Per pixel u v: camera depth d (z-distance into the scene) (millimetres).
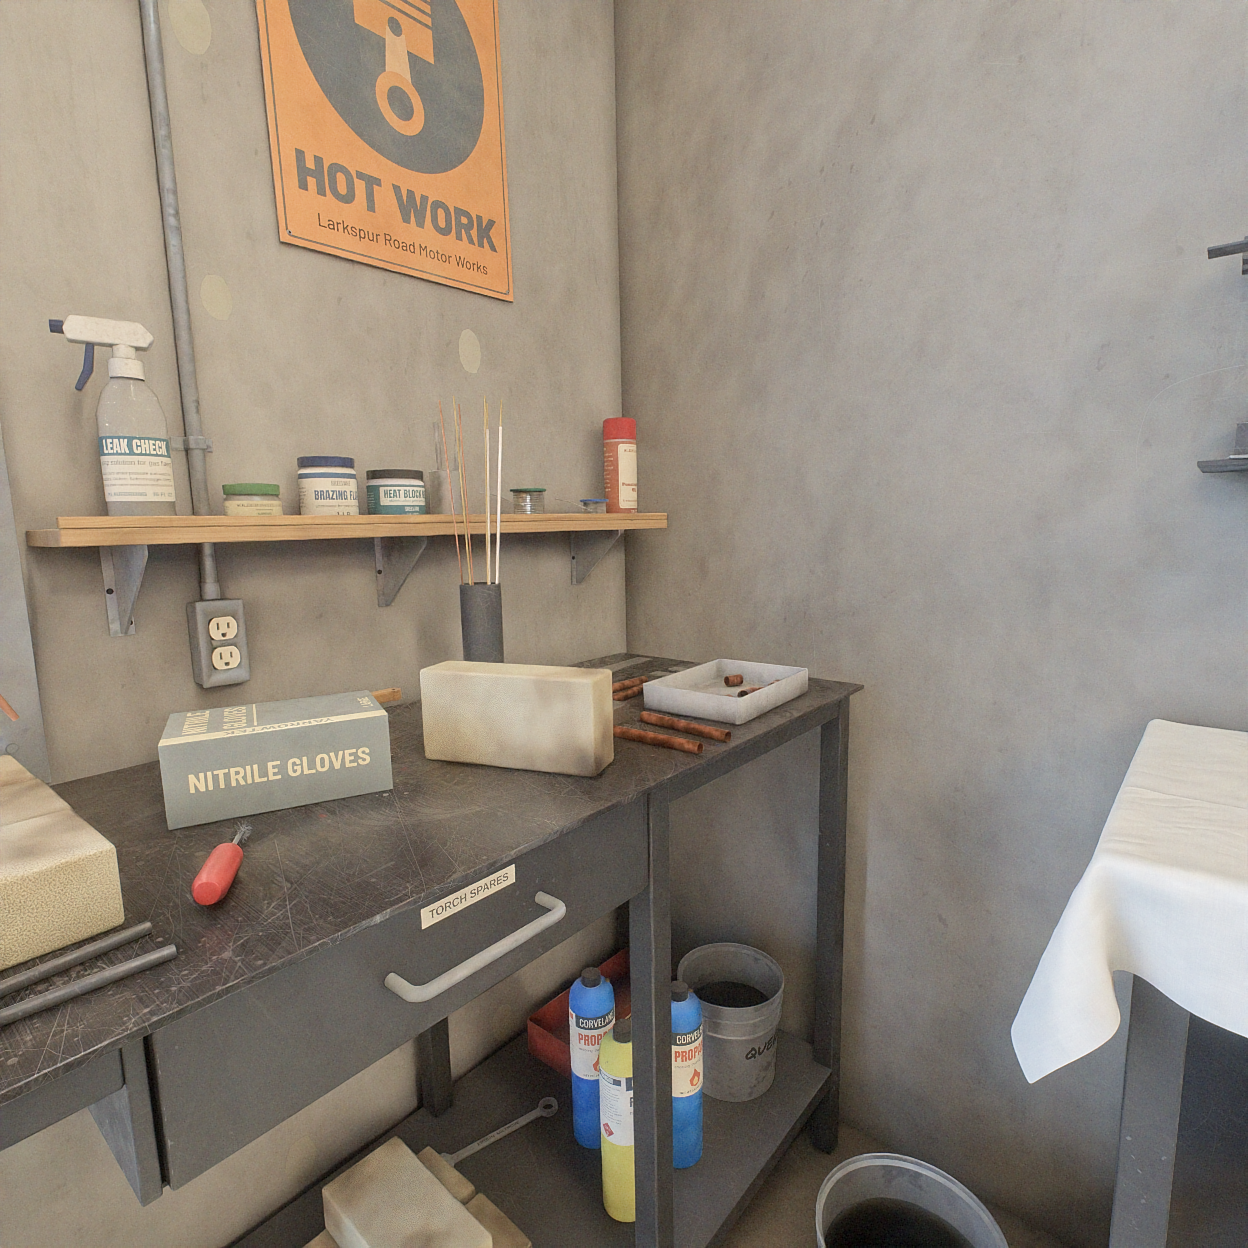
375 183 1075
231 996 473
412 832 673
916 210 1123
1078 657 1056
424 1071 1229
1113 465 1000
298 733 732
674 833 1603
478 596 1016
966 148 1068
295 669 1046
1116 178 959
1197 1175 722
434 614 1223
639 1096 889
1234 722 950
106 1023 420
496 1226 968
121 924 522
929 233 1115
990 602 1124
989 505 1108
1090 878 594
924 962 1266
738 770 1471
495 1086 1290
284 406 1005
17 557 785
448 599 1242
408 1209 927
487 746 846
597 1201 1068
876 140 1148
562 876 710
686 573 1494
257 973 467
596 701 800
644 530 1552
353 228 1054
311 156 1000
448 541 1233
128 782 822
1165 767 801
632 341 1510
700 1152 1133
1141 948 600
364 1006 550
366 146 1060
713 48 1310
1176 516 962
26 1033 412
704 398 1414
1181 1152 748
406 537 1085
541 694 811
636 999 871
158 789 798
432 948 595
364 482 1106
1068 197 996
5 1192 832
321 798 750
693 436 1441
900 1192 1065
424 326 1165
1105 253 977
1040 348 1039
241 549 975
